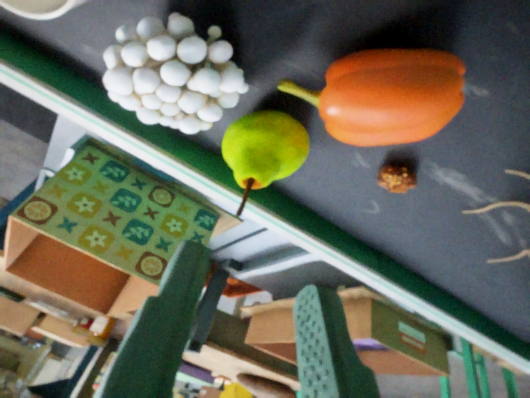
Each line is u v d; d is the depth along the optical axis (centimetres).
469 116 23.0
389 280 39.8
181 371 126.1
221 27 23.3
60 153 87.2
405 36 20.1
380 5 19.1
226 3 21.8
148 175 56.7
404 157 27.8
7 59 29.4
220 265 109.9
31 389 116.9
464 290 41.5
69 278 79.4
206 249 11.4
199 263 10.5
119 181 53.3
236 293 171.2
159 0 22.9
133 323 8.3
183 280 9.5
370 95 17.6
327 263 81.3
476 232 32.3
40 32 28.2
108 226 48.0
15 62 29.7
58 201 46.3
